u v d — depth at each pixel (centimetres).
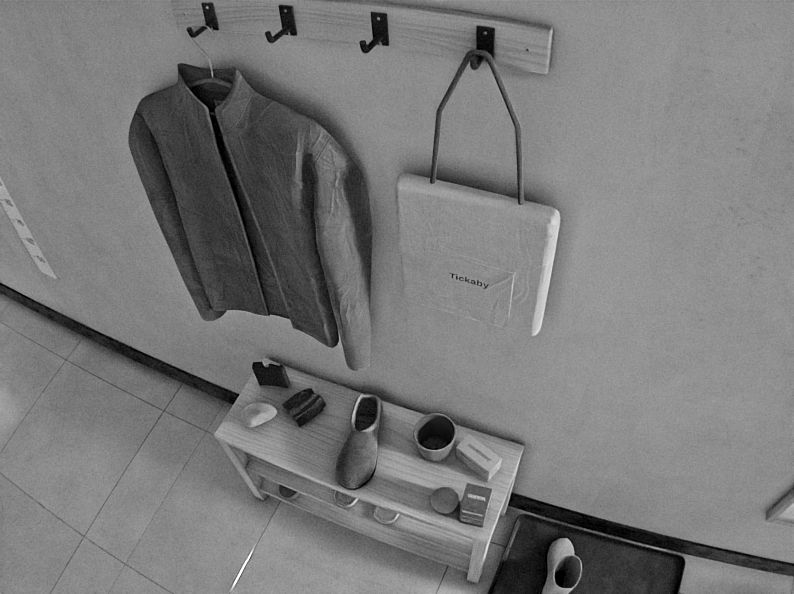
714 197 85.0
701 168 82.6
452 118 95.5
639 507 163.5
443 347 142.4
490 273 107.6
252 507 197.0
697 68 71.9
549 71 82.4
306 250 118.8
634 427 135.7
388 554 184.6
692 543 167.7
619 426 137.8
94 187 155.3
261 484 193.5
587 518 178.9
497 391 147.0
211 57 105.0
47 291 234.4
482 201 97.5
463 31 81.3
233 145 108.7
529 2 75.8
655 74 75.5
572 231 102.3
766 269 89.4
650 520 167.2
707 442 128.7
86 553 183.5
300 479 176.7
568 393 136.2
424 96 94.5
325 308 131.0
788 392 106.3
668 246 95.6
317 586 178.0
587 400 135.3
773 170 76.8
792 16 59.9
